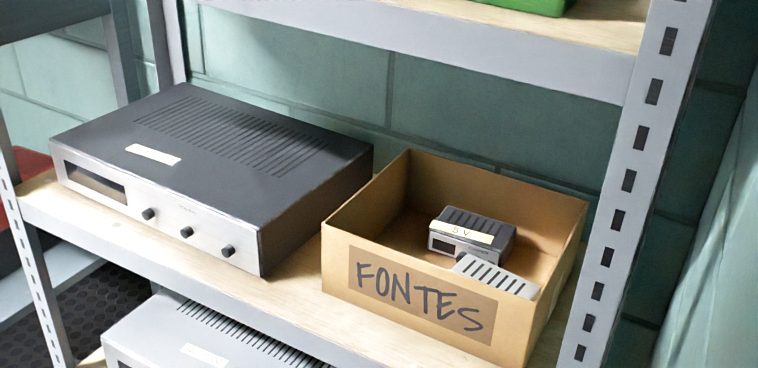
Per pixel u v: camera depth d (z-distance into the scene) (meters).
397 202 1.002
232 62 1.198
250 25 1.138
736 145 0.700
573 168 0.963
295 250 0.916
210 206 0.858
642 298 1.003
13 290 1.262
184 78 1.257
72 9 1.136
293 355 1.149
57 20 1.116
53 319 1.185
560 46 0.491
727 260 0.452
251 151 0.989
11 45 1.514
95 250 0.961
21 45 1.492
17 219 1.031
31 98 1.570
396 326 0.813
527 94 0.945
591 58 0.484
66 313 1.523
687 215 0.910
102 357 1.288
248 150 0.991
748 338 0.292
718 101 0.824
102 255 0.958
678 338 0.638
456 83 0.993
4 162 0.970
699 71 0.819
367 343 0.785
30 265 1.080
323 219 0.960
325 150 1.004
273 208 0.862
